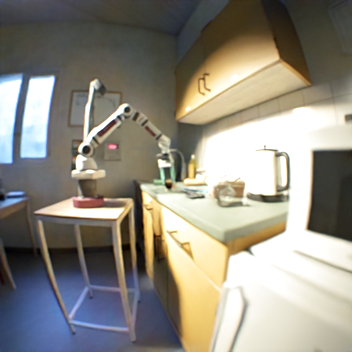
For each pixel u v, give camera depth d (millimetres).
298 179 270
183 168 1734
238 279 277
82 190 719
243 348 221
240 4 507
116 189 1782
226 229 335
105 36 1584
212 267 393
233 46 622
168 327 776
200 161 1530
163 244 802
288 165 507
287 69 468
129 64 1745
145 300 1027
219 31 695
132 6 1334
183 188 1000
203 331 408
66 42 1401
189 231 524
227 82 702
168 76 1950
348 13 260
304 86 555
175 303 672
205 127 1427
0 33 977
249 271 255
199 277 456
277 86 616
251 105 895
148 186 1151
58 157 1515
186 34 1690
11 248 1270
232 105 928
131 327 629
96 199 727
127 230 1845
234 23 579
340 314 99
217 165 1281
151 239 1085
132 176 1847
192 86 1036
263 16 421
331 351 81
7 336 403
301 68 490
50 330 575
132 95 1792
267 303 201
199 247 461
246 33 529
